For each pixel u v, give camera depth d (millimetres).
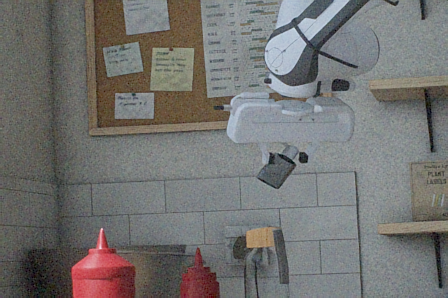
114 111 2647
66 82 2680
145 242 2606
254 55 2608
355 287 2524
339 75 1922
